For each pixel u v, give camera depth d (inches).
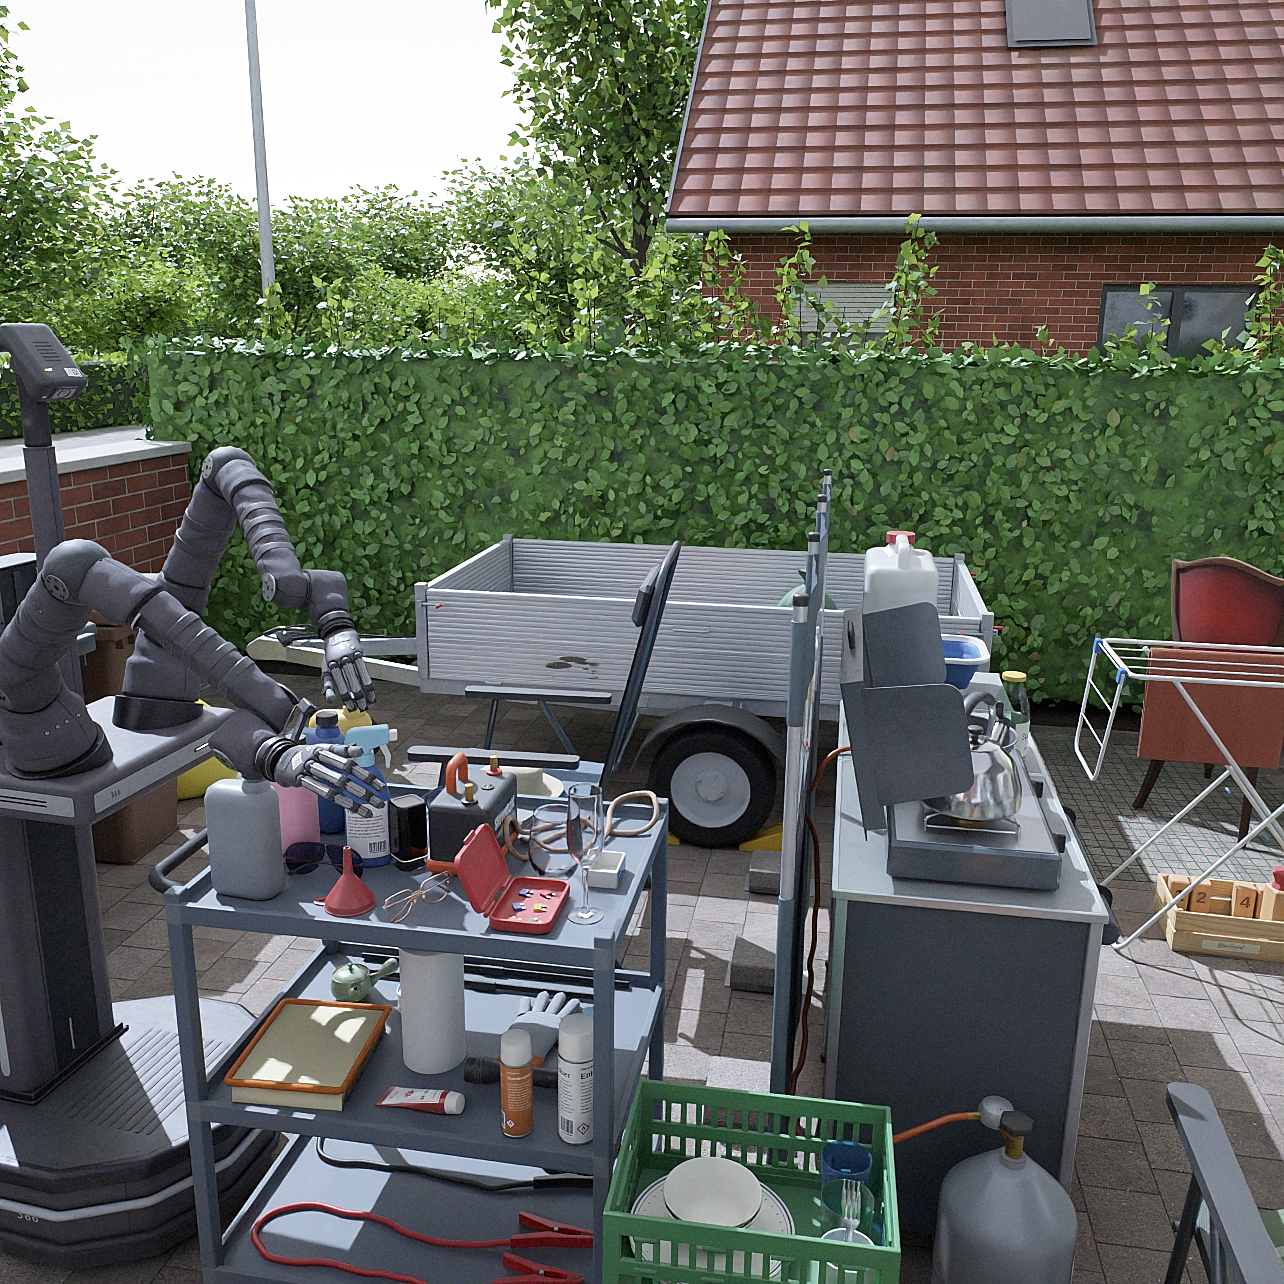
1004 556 207.46
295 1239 81.20
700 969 128.99
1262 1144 102.04
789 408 209.35
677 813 158.37
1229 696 133.97
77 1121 88.04
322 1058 77.62
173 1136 86.54
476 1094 76.74
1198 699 134.57
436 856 76.29
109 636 140.23
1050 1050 81.21
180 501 227.47
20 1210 83.64
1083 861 85.40
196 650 66.41
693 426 211.49
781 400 207.62
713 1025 118.56
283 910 71.84
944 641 131.08
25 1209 83.56
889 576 106.09
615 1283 62.65
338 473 227.83
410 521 226.99
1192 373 195.60
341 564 230.56
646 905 143.26
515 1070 71.33
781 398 209.16
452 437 221.89
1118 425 200.21
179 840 159.68
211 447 231.24
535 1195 85.65
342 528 230.57
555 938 68.95
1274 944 131.52
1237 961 132.17
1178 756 136.39
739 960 124.46
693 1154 99.86
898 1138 78.93
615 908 72.65
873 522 211.74
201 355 224.97
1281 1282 54.60
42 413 80.37
